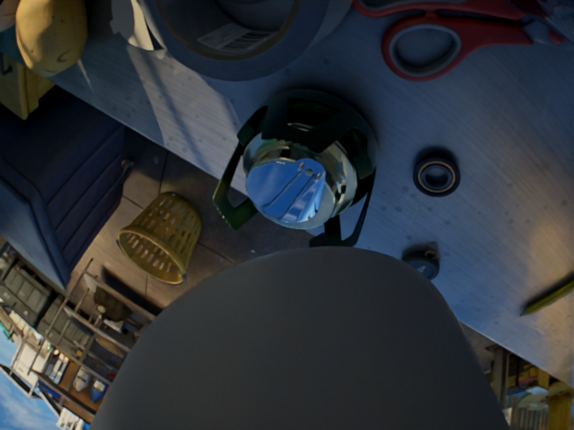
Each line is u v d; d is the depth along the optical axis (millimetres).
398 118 200
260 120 231
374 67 180
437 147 205
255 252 1995
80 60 227
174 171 1680
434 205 241
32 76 662
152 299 3318
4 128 804
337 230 231
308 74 197
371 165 194
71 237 1213
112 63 225
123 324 3774
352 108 196
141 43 204
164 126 264
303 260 51
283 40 133
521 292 278
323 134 168
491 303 304
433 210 245
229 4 171
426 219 254
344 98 202
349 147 198
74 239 1260
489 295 296
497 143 186
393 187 242
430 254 278
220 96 227
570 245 215
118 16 188
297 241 1796
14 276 5282
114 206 1585
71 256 1298
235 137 252
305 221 213
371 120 208
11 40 217
